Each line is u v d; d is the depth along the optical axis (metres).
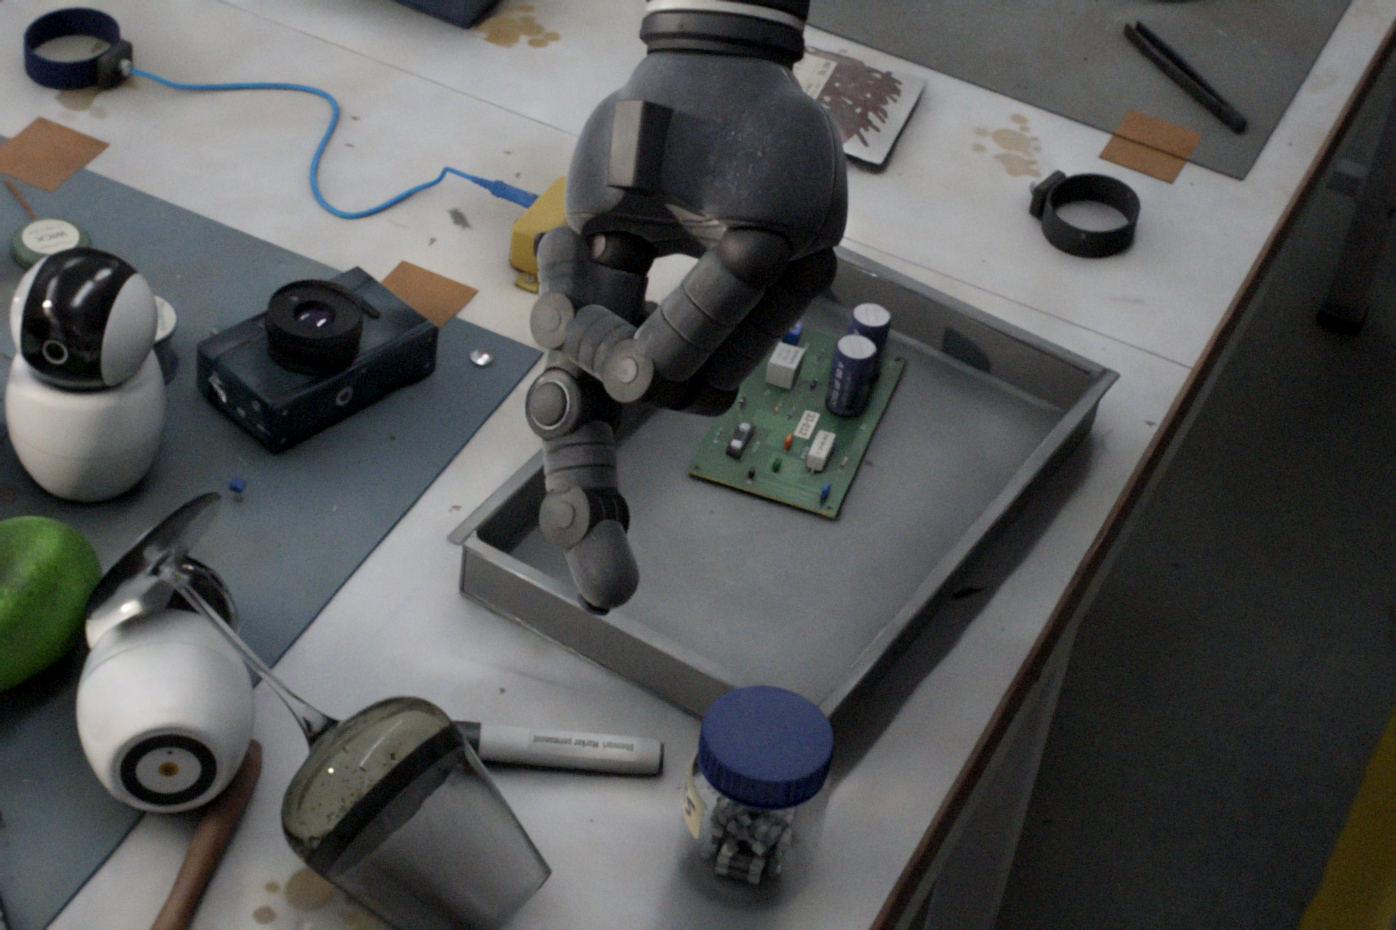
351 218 1.701
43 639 1.370
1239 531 2.810
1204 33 1.946
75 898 1.316
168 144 1.733
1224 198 1.814
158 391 1.477
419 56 1.828
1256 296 1.921
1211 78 1.907
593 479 1.104
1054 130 1.847
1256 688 2.655
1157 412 1.654
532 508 1.515
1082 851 2.487
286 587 1.472
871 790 1.418
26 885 1.316
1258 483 2.865
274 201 1.705
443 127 1.776
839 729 1.443
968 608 1.519
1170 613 2.715
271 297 1.544
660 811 1.393
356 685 1.431
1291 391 2.976
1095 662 2.656
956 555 1.488
